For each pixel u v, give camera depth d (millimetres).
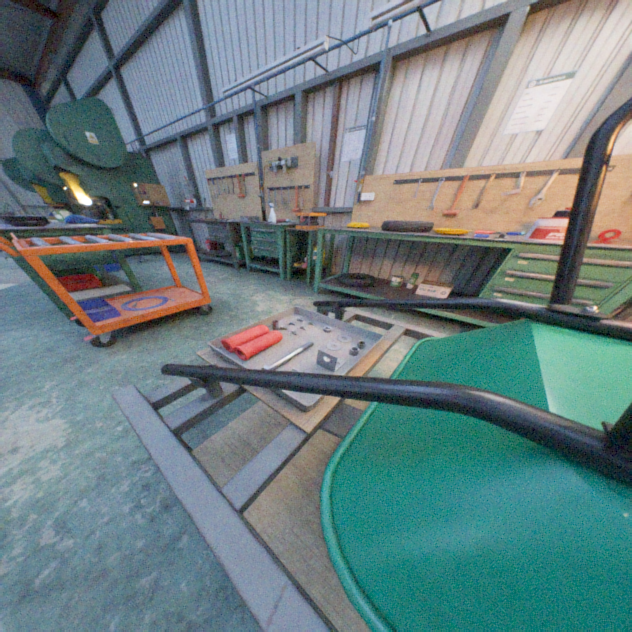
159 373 1147
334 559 204
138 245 1201
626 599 114
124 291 1889
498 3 1234
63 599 477
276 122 2353
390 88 1671
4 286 2351
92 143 2961
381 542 192
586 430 137
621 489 130
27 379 1088
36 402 960
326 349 549
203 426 869
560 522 132
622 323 286
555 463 148
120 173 3434
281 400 399
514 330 344
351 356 524
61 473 704
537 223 1150
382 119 1774
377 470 237
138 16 2710
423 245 2106
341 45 1626
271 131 2439
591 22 1110
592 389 208
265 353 528
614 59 1122
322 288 2516
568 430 138
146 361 1236
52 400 972
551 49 1210
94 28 3285
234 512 257
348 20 1628
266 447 328
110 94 3900
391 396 195
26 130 2899
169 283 2576
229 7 2056
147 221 3983
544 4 1135
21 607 467
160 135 3649
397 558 180
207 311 1794
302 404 356
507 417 152
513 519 146
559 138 1352
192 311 1867
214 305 1996
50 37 3947
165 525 593
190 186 3631
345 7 1614
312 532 474
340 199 2365
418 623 164
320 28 1746
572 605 124
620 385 213
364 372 476
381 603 180
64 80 4496
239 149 2714
